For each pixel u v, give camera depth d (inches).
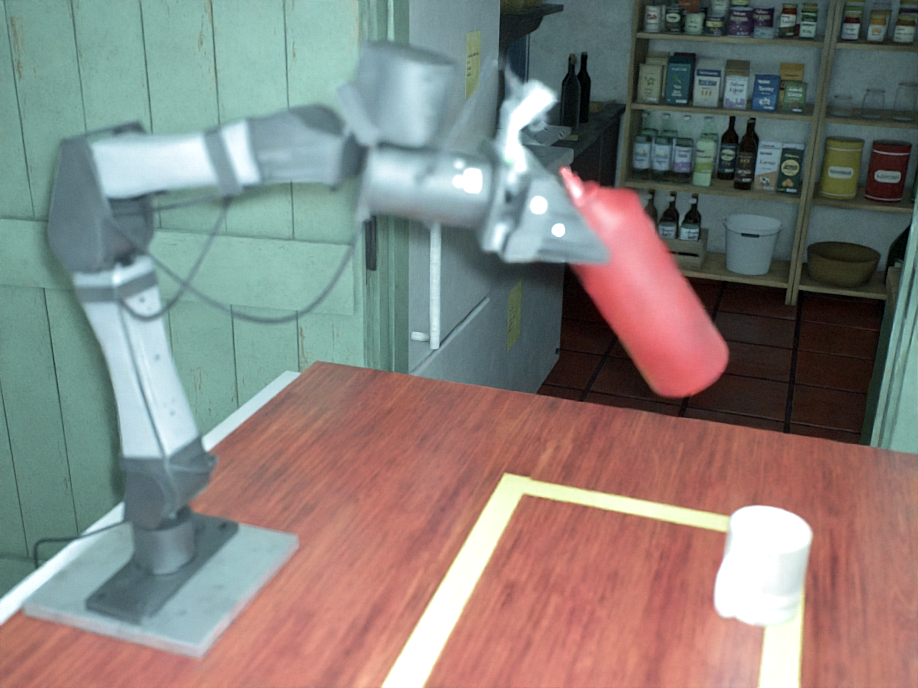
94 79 70.72
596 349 164.72
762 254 187.60
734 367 159.03
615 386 151.46
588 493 51.54
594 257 33.57
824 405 146.82
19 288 78.13
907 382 64.30
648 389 150.71
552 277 144.04
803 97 175.64
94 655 39.43
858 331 174.67
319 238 71.84
